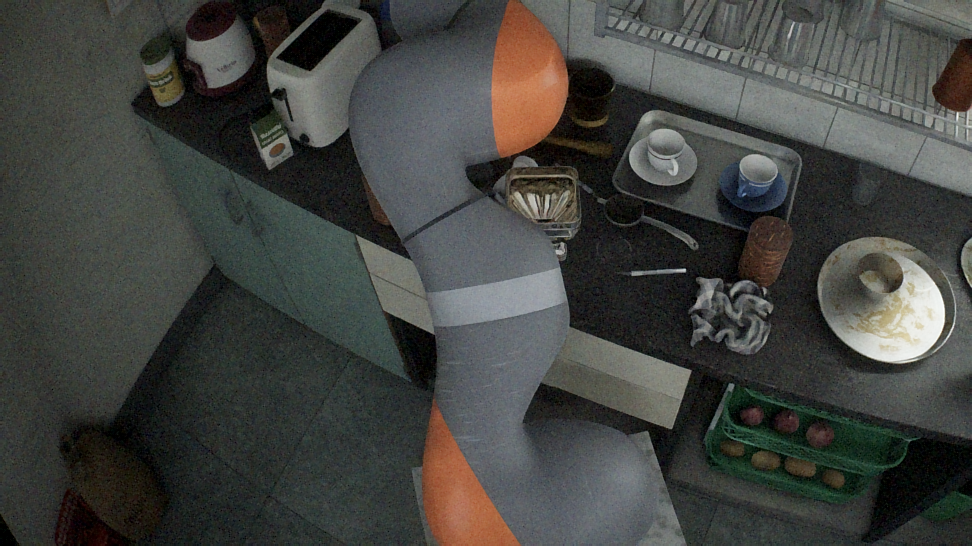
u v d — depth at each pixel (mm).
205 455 1555
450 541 581
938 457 1428
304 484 1589
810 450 1496
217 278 1938
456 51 655
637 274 1288
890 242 1387
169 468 1478
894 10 1304
